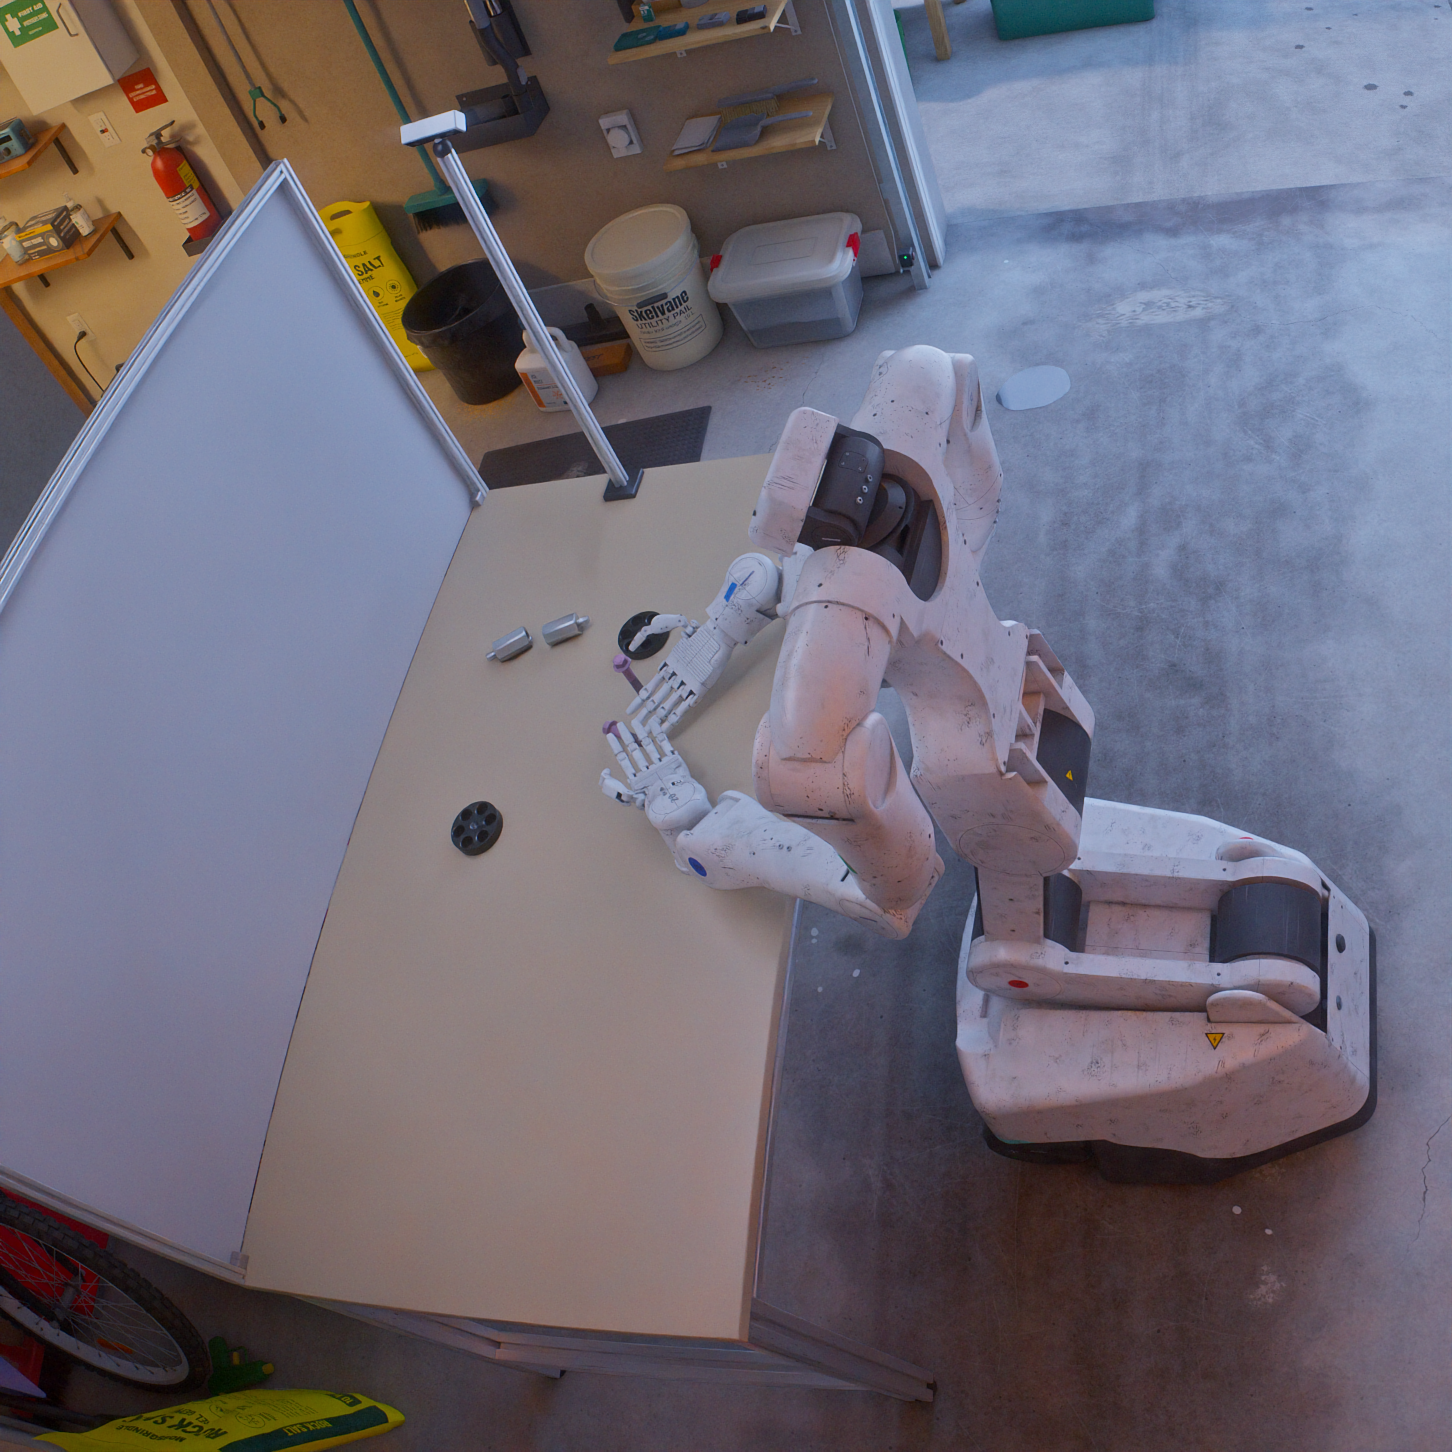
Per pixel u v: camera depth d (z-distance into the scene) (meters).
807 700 1.053
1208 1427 1.831
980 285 3.532
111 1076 1.101
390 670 1.762
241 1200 1.273
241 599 1.430
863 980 2.308
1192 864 1.926
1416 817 2.484
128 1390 1.723
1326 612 2.789
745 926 1.542
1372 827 2.474
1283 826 2.483
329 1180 1.316
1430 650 2.719
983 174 3.882
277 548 1.509
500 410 3.350
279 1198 1.296
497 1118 1.380
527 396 3.378
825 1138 2.124
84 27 2.356
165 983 1.216
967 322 3.435
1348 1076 1.978
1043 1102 1.797
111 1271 1.511
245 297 1.437
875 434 1.222
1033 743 1.474
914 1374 1.778
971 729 1.356
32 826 1.040
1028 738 1.480
